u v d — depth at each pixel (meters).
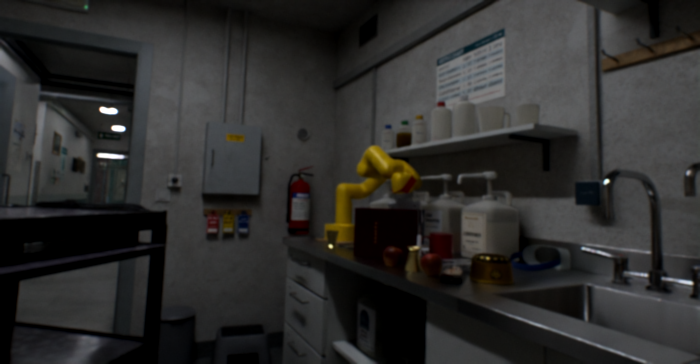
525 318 0.692
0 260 0.765
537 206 1.388
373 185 1.828
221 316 2.582
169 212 2.486
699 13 1.004
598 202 1.141
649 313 0.884
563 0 1.352
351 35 2.882
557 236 1.312
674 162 1.030
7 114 2.926
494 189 1.569
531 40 1.460
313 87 2.982
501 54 1.582
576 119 1.281
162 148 2.493
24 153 3.733
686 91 1.017
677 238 1.013
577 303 1.000
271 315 2.728
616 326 0.944
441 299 0.878
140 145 2.433
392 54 2.282
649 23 1.096
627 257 1.029
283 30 2.906
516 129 1.241
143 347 1.049
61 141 6.014
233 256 2.641
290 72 2.908
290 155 2.866
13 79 2.988
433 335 0.930
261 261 2.722
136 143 2.424
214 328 2.559
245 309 2.653
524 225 1.431
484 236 1.342
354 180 2.677
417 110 2.077
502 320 0.724
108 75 4.387
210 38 2.669
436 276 1.054
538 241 1.353
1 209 1.038
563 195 1.303
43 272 0.723
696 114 0.995
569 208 1.281
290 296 1.873
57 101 5.600
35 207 1.204
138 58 2.463
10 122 2.994
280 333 2.741
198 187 2.572
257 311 2.687
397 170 1.560
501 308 0.753
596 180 1.167
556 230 1.317
